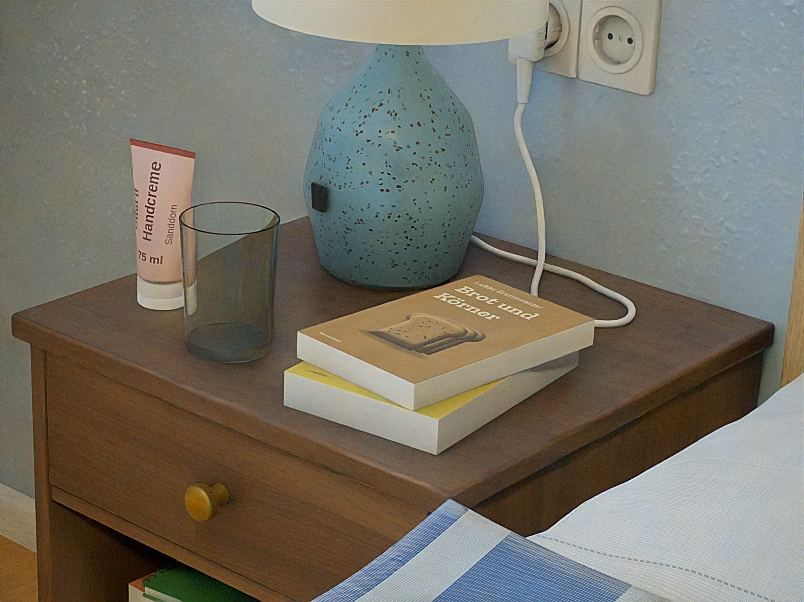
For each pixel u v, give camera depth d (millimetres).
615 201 1626
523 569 1032
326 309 1519
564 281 1597
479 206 1568
